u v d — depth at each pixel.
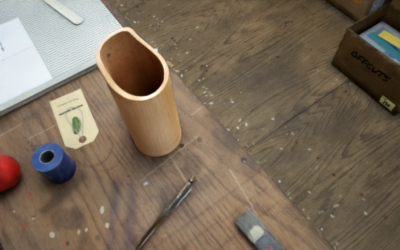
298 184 1.421
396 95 1.491
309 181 1.425
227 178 0.504
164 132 0.475
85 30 0.682
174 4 2.077
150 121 0.437
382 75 1.498
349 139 1.519
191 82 1.745
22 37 0.681
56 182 0.509
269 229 0.461
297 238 0.453
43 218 0.488
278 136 1.548
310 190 1.404
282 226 0.463
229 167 0.513
